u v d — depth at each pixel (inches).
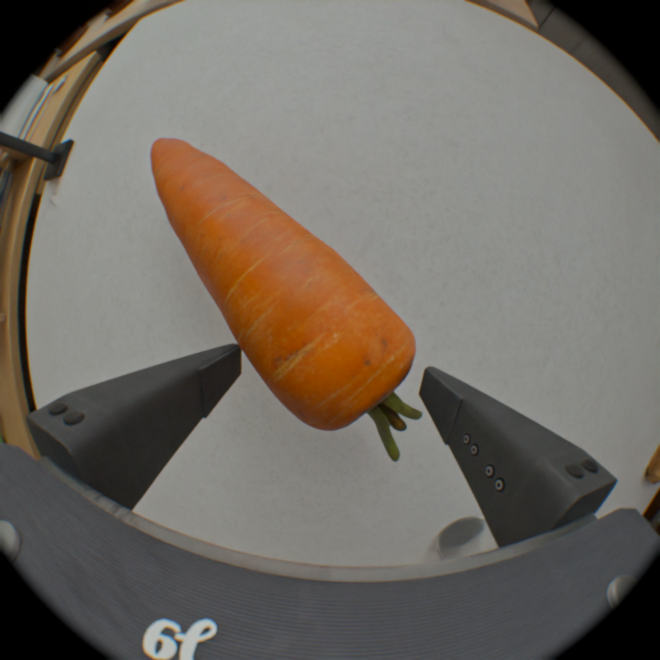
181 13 4.84
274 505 8.00
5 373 10.78
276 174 6.46
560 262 6.23
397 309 6.81
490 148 5.88
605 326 6.34
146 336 7.37
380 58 5.53
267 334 2.99
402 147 6.13
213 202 3.35
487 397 2.62
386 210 6.45
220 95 6.03
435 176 6.20
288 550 8.42
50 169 6.14
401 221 6.47
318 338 2.88
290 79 5.87
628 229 5.57
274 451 7.63
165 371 2.28
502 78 5.19
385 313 3.19
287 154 6.35
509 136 5.71
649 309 5.93
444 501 7.63
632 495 7.47
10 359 10.34
